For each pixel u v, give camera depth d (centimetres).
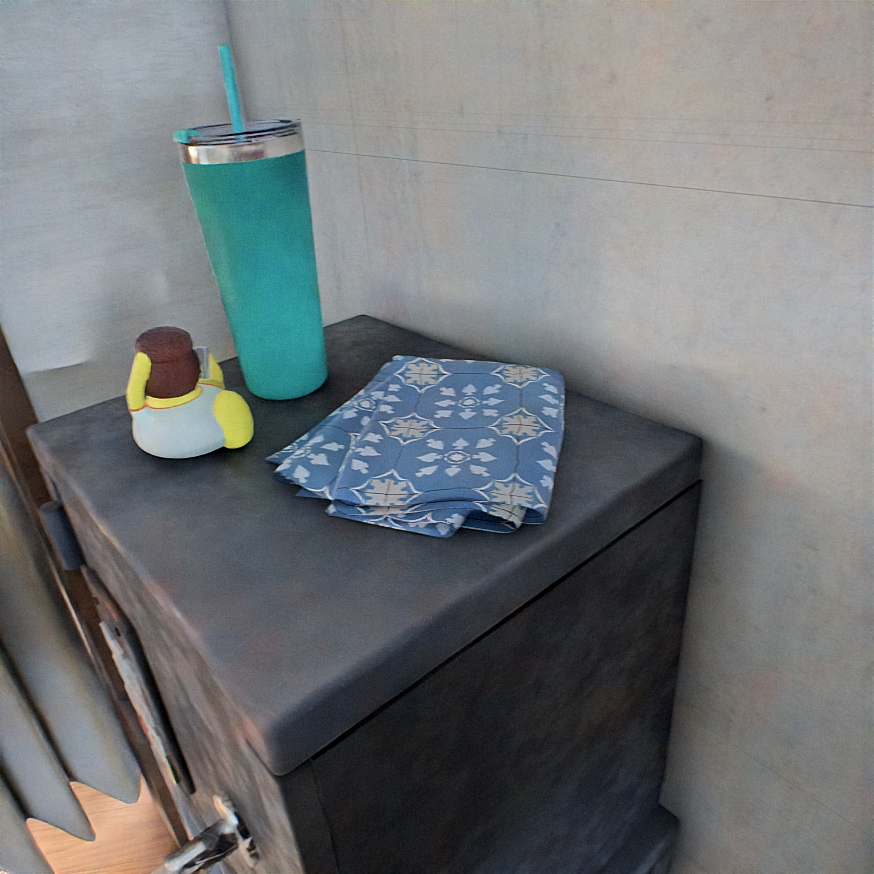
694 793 65.3
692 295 46.5
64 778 98.1
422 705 36.4
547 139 50.8
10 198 70.0
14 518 83.6
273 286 51.8
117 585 50.1
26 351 75.4
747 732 57.3
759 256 42.2
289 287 52.4
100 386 81.7
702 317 46.6
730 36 38.9
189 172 48.6
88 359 79.8
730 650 55.5
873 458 41.4
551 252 54.4
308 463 45.7
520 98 51.2
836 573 46.0
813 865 57.2
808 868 57.8
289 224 50.4
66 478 49.5
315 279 54.6
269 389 56.2
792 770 55.2
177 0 73.8
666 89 42.7
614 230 49.3
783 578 49.3
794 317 41.9
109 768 105.4
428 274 67.0
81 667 96.0
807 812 55.6
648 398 52.5
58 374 78.3
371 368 61.9
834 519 44.7
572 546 40.9
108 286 78.6
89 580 56.4
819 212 38.7
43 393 77.9
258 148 47.0
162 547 41.4
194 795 63.7
